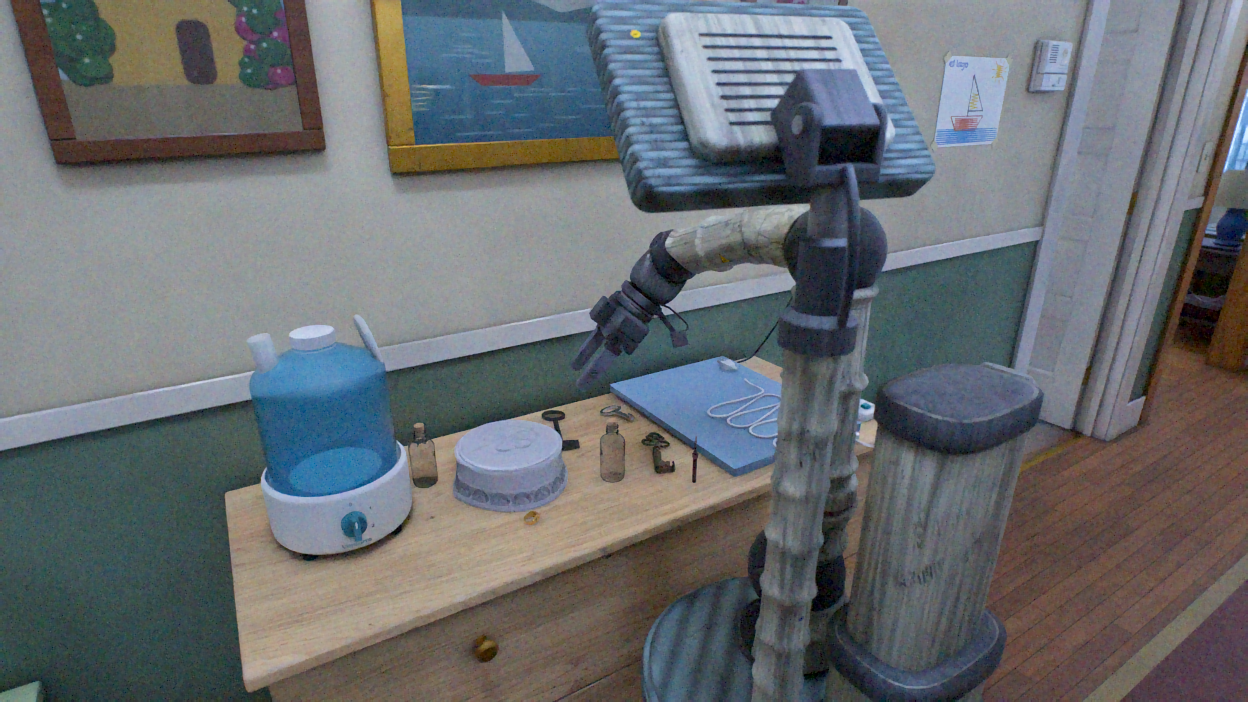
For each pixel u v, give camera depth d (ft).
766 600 1.921
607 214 4.061
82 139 2.633
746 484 3.344
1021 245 6.635
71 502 3.053
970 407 1.752
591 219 4.015
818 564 2.446
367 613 2.527
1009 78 5.706
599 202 4.007
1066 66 5.904
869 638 2.063
